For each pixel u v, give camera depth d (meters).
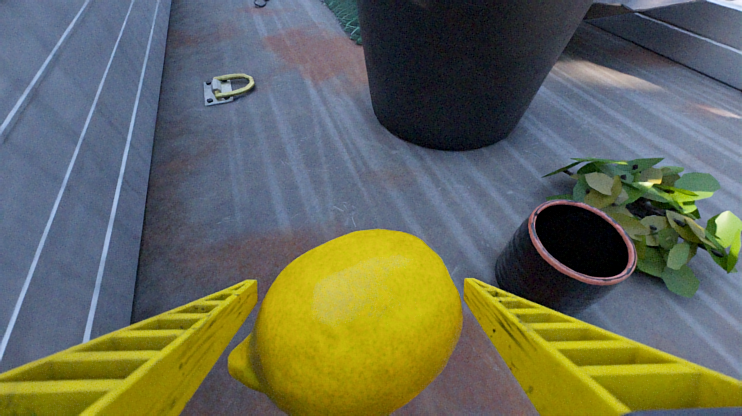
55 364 0.061
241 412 0.217
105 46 0.361
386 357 0.092
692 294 0.259
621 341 0.072
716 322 0.262
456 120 0.358
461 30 0.270
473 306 0.112
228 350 0.243
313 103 0.480
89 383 0.054
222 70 0.548
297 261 0.119
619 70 0.565
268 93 0.498
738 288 0.283
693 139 0.430
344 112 0.465
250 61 0.572
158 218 0.329
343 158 0.396
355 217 0.332
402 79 0.339
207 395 0.223
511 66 0.301
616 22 0.663
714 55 0.536
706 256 0.305
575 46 0.633
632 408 0.060
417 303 0.101
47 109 0.237
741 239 0.319
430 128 0.377
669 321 0.262
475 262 0.298
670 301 0.274
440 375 0.233
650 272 0.273
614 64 0.581
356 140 0.420
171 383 0.065
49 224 0.205
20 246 0.181
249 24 0.692
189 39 0.634
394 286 0.101
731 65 0.520
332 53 0.598
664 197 0.291
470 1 0.249
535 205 0.347
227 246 0.307
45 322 0.181
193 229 0.320
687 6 0.550
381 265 0.104
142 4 0.545
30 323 0.173
